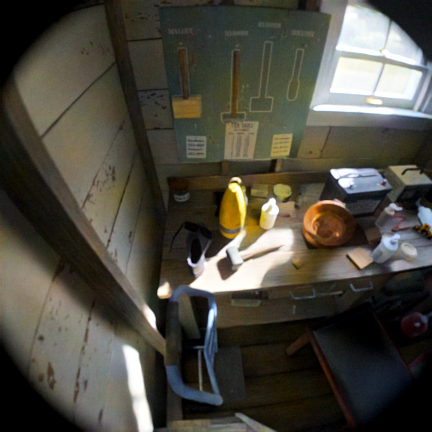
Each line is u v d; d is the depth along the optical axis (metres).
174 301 0.568
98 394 0.523
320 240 0.933
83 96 0.565
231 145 1.085
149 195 1.255
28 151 0.266
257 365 1.424
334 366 0.952
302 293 1.024
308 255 0.983
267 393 1.310
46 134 0.419
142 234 1.079
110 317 0.667
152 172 1.184
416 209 1.184
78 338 0.485
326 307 1.470
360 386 0.863
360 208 1.071
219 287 0.881
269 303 1.493
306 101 0.950
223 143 1.074
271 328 1.587
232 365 1.418
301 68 0.845
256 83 0.881
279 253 0.989
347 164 1.362
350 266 0.944
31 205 0.334
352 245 1.017
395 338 1.500
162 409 1.129
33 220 0.360
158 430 0.648
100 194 0.668
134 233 0.965
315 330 1.085
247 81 0.872
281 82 0.883
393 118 1.127
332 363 0.964
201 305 1.481
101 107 0.679
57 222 0.370
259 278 0.908
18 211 0.341
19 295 0.325
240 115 0.977
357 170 1.067
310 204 1.198
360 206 1.059
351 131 1.188
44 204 0.336
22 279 0.337
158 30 0.786
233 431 0.667
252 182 1.265
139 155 1.101
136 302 0.668
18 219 0.340
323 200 1.172
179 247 1.005
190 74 0.835
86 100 0.582
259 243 1.024
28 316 0.338
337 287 1.019
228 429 0.671
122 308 0.678
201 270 0.887
